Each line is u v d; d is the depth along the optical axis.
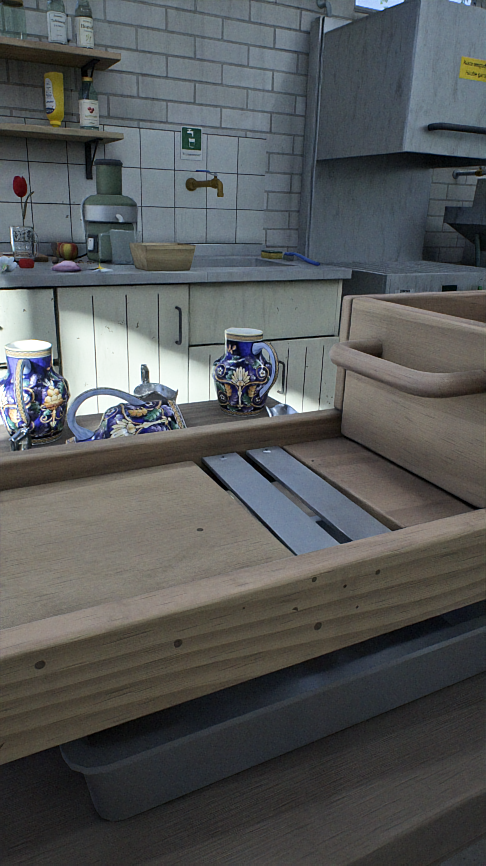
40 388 0.743
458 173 3.327
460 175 3.323
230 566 0.295
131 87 2.492
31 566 0.290
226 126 2.714
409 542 0.286
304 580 0.260
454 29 2.216
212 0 2.524
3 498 0.355
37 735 0.223
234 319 2.260
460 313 0.487
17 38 2.065
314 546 0.315
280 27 2.686
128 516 0.339
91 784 0.285
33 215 2.468
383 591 0.285
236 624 0.250
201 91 2.618
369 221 3.015
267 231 2.962
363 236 3.026
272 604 0.256
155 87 2.532
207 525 0.333
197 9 2.509
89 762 0.265
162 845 0.294
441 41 2.208
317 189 2.832
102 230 2.258
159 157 2.618
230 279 2.159
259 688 0.389
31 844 0.292
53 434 0.779
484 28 2.271
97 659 0.225
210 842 0.296
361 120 2.473
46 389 0.747
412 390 0.331
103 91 2.450
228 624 0.248
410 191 3.067
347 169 2.870
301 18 2.712
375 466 0.417
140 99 2.520
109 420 0.622
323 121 2.694
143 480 0.385
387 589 0.286
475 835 0.340
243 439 0.433
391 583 0.286
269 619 0.258
